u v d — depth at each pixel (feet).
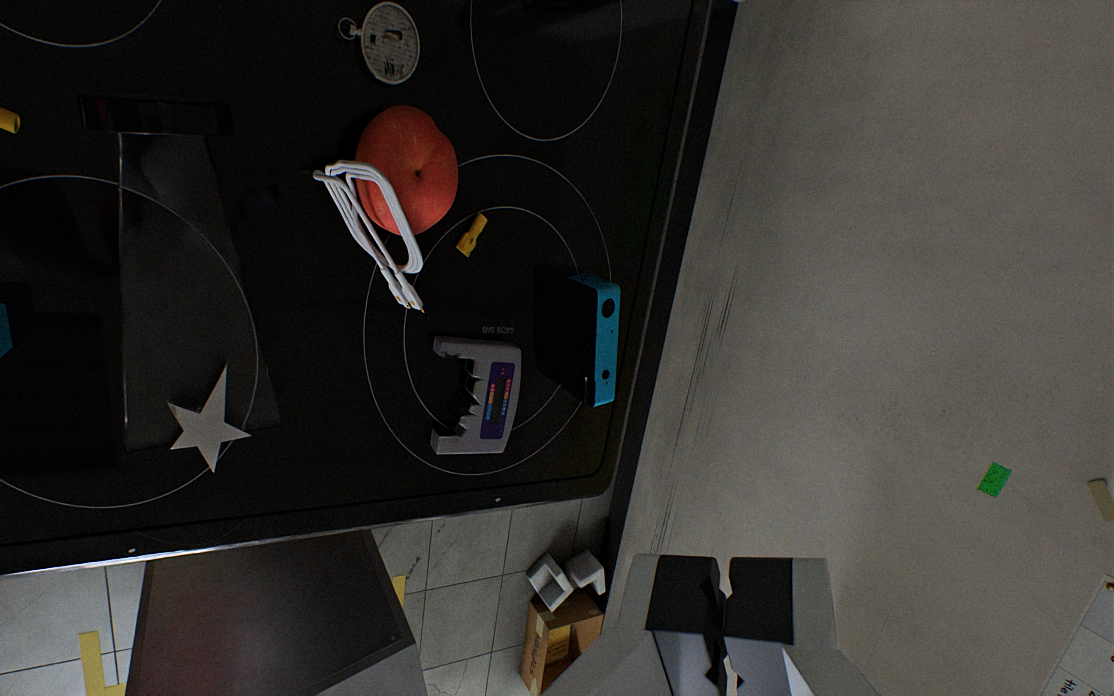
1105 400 3.247
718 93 5.646
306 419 1.670
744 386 5.485
